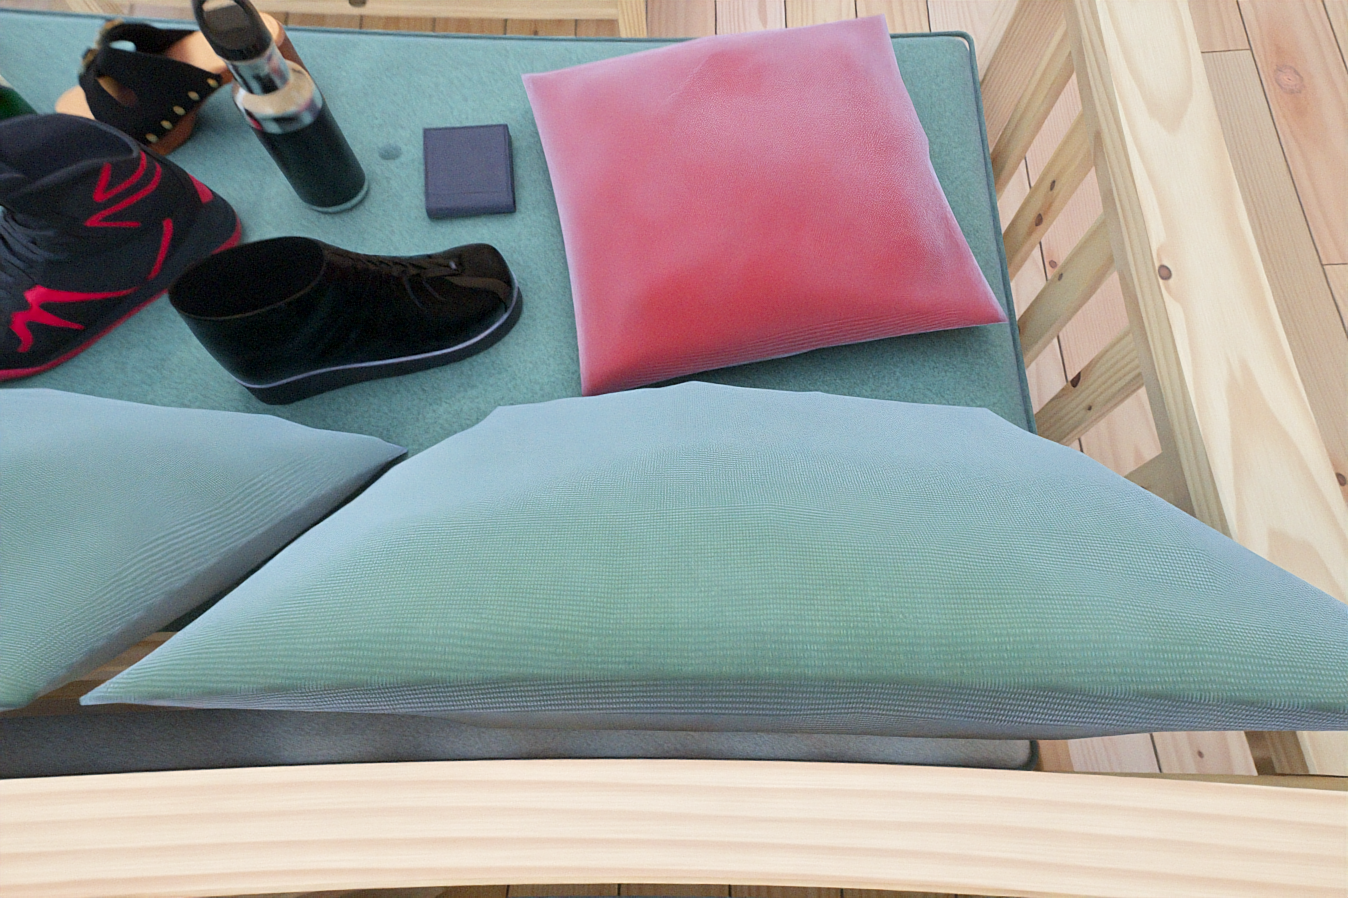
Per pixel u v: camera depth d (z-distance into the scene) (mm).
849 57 801
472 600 355
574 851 261
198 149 883
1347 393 1248
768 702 353
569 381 772
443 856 261
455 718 384
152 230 762
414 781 270
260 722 783
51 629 371
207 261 667
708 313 700
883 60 827
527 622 350
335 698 348
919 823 263
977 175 867
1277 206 1382
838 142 743
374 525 400
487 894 997
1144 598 358
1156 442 1221
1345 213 1373
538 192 862
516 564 366
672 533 373
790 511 381
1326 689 337
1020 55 954
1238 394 556
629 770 270
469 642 346
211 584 496
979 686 342
